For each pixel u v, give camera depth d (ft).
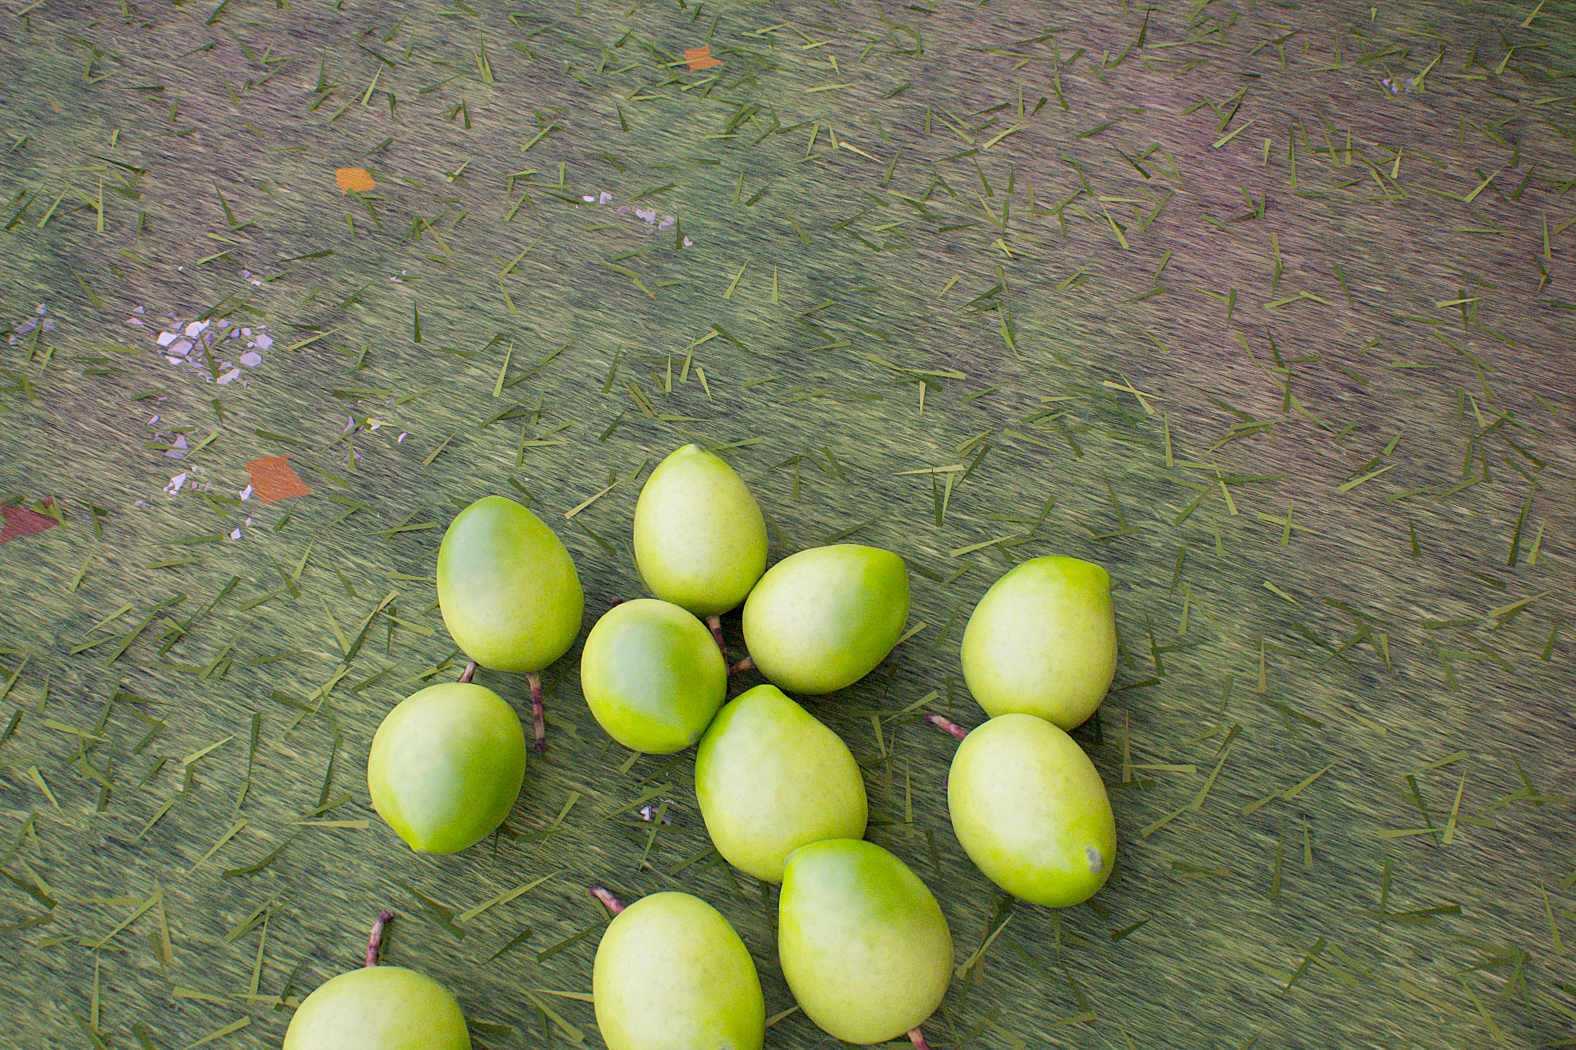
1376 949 2.004
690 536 2.147
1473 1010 1.952
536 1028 1.974
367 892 2.092
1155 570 2.373
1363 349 2.623
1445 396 2.568
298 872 2.113
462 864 2.113
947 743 2.203
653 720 1.961
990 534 2.424
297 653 2.307
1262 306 2.704
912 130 3.017
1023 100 3.063
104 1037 1.981
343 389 2.627
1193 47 3.150
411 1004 1.798
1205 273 2.758
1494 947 1.996
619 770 2.193
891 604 2.074
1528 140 2.949
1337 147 2.952
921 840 2.115
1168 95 3.060
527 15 3.240
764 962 2.017
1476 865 2.069
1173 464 2.497
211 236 2.860
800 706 2.048
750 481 2.501
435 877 2.103
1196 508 2.443
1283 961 1.998
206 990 2.017
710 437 2.560
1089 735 2.204
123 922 2.067
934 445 2.536
